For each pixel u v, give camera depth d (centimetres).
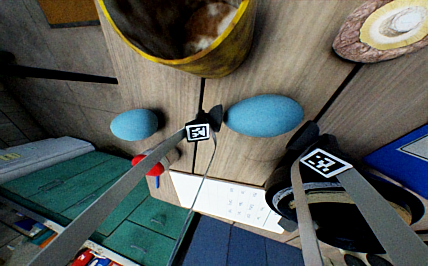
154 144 23.0
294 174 5.8
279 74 11.5
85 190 106.1
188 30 11.1
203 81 14.5
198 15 10.4
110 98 115.5
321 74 10.7
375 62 9.4
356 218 8.3
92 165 136.5
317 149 7.0
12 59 124.2
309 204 9.6
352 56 8.5
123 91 18.0
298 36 9.8
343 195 8.7
